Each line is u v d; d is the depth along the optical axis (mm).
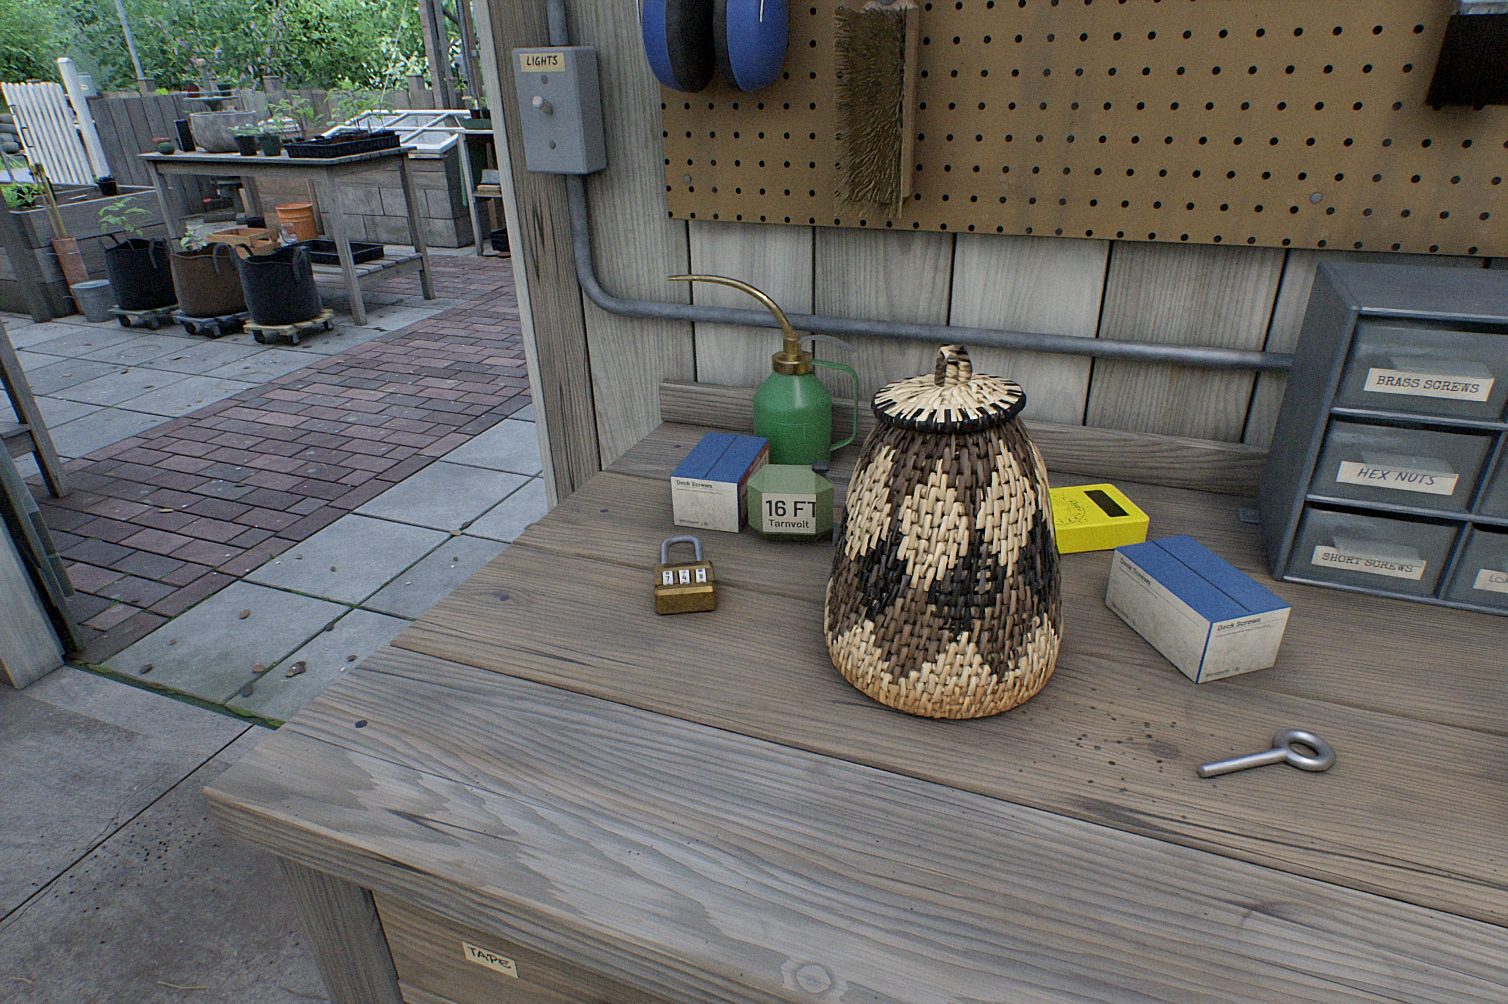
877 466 542
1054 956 422
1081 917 440
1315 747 533
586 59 888
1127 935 431
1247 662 597
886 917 443
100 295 4771
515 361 4047
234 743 1861
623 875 469
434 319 4714
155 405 3658
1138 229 773
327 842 505
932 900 451
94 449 3267
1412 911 439
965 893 454
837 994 408
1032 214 799
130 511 2817
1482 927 430
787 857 477
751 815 503
